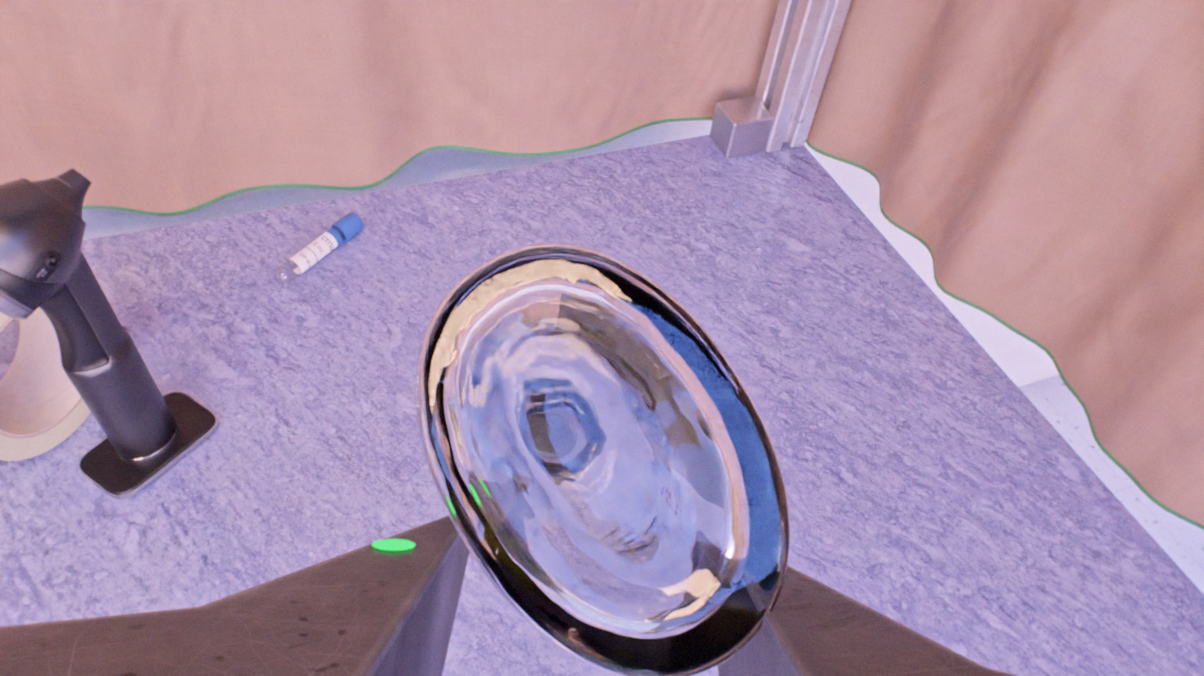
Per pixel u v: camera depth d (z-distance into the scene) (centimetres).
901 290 62.7
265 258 59.7
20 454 45.4
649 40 67.3
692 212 66.9
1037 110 51.7
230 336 54.7
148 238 60.0
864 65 66.6
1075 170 52.2
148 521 45.7
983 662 44.2
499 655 42.4
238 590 43.6
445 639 9.6
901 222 67.0
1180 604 47.4
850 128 70.6
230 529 45.8
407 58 61.9
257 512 46.6
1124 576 48.3
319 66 57.2
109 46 51.7
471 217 64.3
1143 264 50.2
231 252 59.8
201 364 53.0
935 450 53.1
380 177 65.7
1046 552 48.9
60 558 44.0
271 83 58.0
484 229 63.6
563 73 64.8
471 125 68.0
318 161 63.2
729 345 57.7
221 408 50.9
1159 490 51.2
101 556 44.2
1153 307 49.8
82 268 38.1
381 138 63.6
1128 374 51.9
